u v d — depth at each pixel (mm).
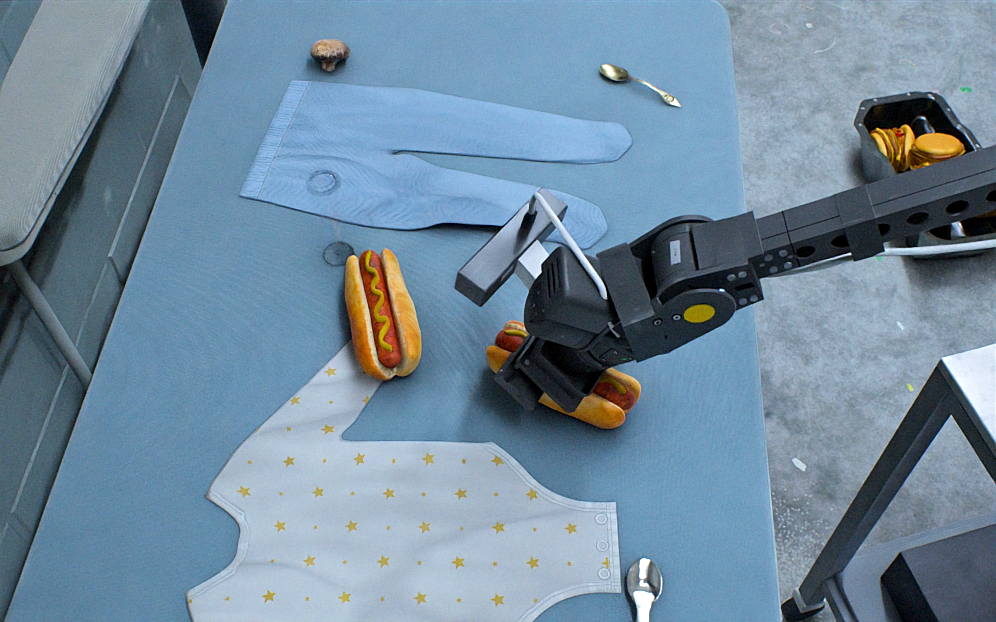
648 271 832
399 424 987
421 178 1163
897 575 1517
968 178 722
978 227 2214
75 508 940
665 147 1198
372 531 920
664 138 1207
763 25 2675
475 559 904
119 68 1136
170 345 1044
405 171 1162
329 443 974
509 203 1143
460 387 1010
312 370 1024
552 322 812
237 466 961
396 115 1231
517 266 881
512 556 905
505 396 1003
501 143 1200
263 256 1110
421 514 929
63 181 1039
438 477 950
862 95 2516
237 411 997
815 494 1896
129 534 924
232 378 1020
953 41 2628
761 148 2415
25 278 1202
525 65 1284
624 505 934
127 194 1530
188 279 1093
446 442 973
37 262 1275
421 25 1332
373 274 1035
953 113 2305
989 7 2705
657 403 997
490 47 1305
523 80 1268
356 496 941
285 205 1151
